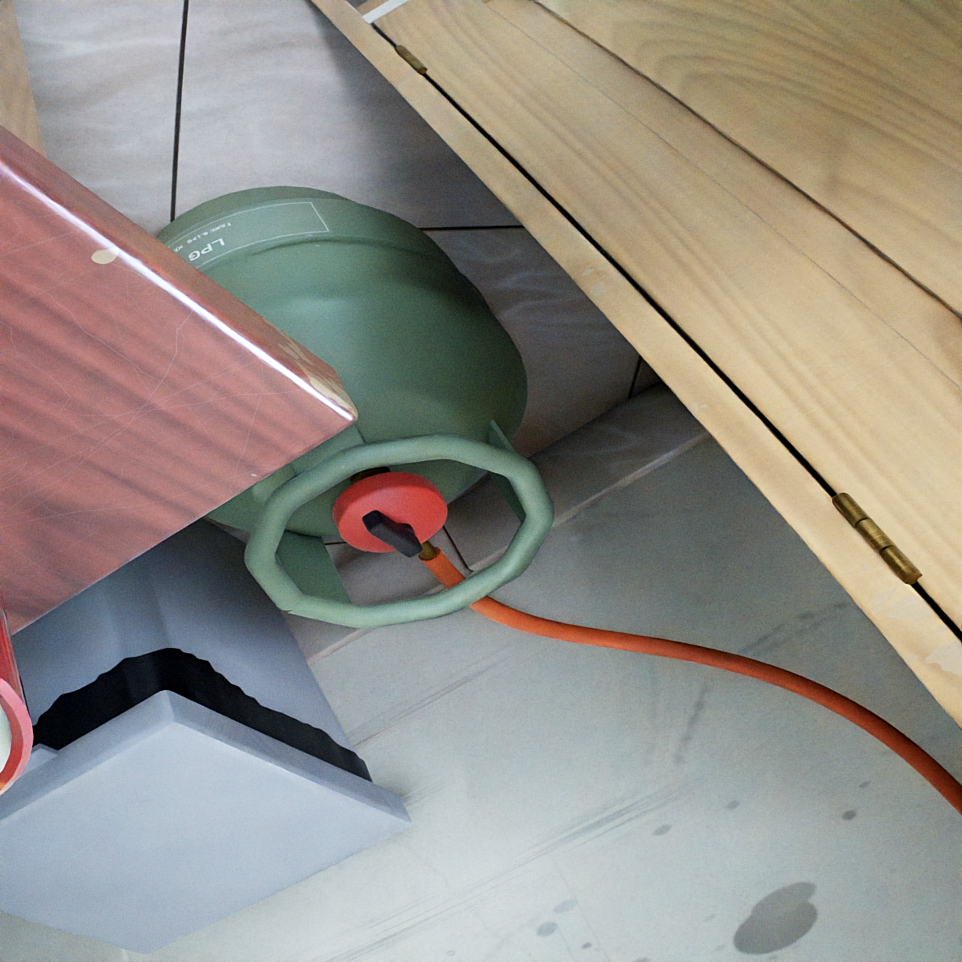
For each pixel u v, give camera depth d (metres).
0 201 0.288
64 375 0.326
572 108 0.737
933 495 0.482
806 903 1.006
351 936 1.186
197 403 0.343
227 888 1.136
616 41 0.762
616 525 1.325
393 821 1.125
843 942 0.971
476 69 0.813
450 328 0.965
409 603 0.965
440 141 1.135
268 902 1.253
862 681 1.099
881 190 0.587
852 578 0.479
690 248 0.622
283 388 0.347
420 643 1.357
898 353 0.527
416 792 1.250
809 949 0.981
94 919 1.121
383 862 1.220
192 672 1.050
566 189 0.694
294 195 1.112
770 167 0.633
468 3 0.874
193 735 0.978
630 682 1.210
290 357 0.349
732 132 0.661
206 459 0.356
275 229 1.008
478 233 1.213
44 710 1.054
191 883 1.117
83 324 0.317
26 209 0.292
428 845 1.208
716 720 1.144
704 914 1.041
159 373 0.333
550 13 0.830
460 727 1.271
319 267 0.961
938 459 0.490
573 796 1.167
